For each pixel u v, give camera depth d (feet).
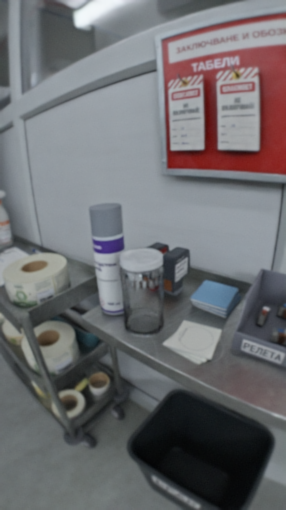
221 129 1.292
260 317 1.236
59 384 2.097
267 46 0.989
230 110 1.218
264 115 1.160
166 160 1.672
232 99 1.187
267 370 0.968
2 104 3.778
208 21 1.108
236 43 1.083
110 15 6.012
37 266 2.250
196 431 2.257
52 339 2.514
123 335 1.299
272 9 0.864
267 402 0.811
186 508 1.646
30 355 2.102
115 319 1.439
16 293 1.873
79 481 2.128
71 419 2.460
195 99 1.324
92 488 2.053
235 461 1.982
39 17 2.459
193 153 1.530
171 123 1.484
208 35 1.158
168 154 1.653
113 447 2.591
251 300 1.266
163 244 1.752
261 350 1.015
